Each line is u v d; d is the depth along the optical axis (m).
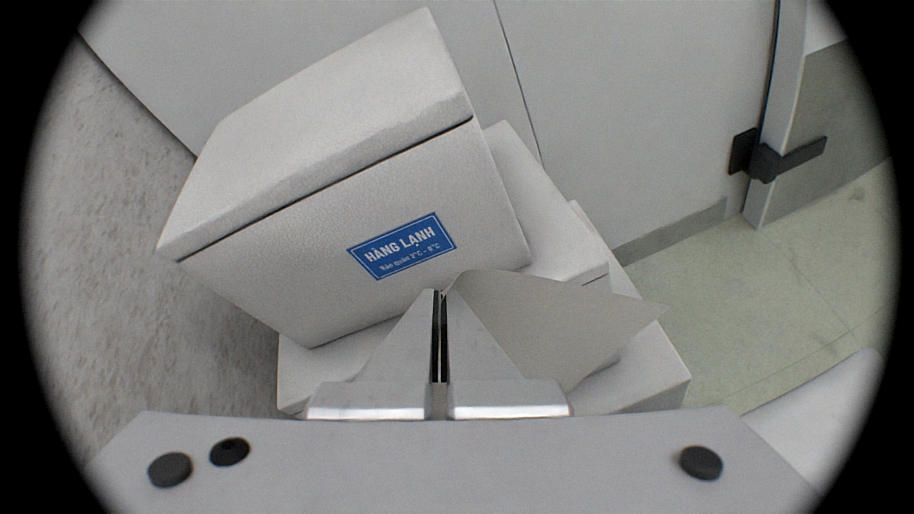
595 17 0.659
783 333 0.951
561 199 0.463
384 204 0.320
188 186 0.360
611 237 1.134
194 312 0.556
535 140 0.833
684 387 0.583
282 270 0.356
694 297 1.109
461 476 0.051
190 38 0.535
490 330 0.205
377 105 0.298
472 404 0.072
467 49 0.656
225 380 0.557
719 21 0.707
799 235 1.081
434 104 0.267
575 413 0.591
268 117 0.381
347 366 0.435
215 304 0.605
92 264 0.423
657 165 0.963
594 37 0.687
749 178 1.077
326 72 0.395
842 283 0.949
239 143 0.371
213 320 0.586
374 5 0.572
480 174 0.315
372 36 0.410
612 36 0.692
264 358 0.662
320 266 0.361
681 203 1.097
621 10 0.658
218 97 0.610
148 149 0.587
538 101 0.759
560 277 0.400
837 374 0.221
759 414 0.231
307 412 0.069
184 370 0.495
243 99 0.624
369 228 0.337
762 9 0.700
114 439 0.052
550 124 0.805
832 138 0.896
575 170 0.913
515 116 0.772
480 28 0.634
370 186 0.304
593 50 0.705
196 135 0.645
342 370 0.434
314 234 0.331
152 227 0.540
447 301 0.139
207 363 0.539
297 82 0.415
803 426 0.212
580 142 0.856
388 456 0.054
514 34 0.654
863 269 0.939
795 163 0.915
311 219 0.318
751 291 1.051
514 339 0.225
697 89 0.819
